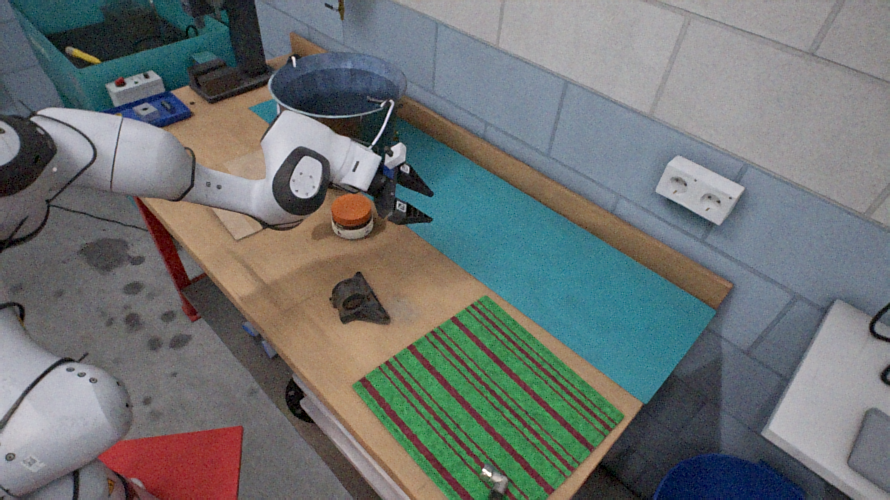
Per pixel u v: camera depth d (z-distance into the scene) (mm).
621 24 955
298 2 1675
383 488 1026
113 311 2048
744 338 1093
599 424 880
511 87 1217
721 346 1146
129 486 711
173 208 1207
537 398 909
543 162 1260
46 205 676
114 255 2260
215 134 1433
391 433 848
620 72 1003
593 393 922
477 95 1308
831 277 903
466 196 1302
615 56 994
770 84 827
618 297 1092
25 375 527
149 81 1720
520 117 1242
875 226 815
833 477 683
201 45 1852
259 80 1624
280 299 1035
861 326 867
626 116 1040
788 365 1048
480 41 1215
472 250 1166
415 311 1034
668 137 998
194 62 1852
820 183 844
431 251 1158
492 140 1349
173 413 1763
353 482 1476
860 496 667
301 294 1048
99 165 676
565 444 851
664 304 1086
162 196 757
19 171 571
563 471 819
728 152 929
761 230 954
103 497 635
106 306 2063
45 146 611
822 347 830
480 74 1266
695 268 1074
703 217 1027
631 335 1023
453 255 1151
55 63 1853
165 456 871
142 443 884
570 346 995
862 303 886
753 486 1218
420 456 823
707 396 1246
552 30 1065
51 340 1935
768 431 725
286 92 1250
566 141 1179
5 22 2065
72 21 2172
